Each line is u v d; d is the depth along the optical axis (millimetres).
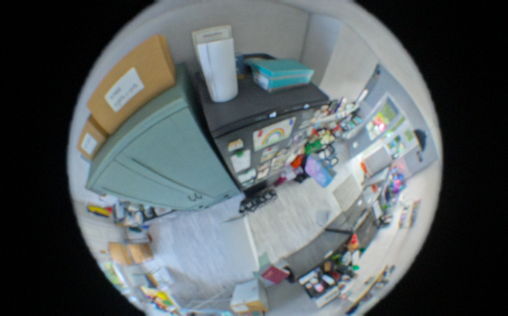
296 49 680
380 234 818
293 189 2224
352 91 1083
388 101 1030
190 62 503
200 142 492
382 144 1715
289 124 487
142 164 380
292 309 527
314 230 1844
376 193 1349
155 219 1151
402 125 921
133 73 140
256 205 1495
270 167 968
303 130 621
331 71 665
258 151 590
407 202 604
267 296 1024
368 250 777
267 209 2055
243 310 608
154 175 484
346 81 843
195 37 247
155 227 1703
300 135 666
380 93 1176
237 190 1698
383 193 1308
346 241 979
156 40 107
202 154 574
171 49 340
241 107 370
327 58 553
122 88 141
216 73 278
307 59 731
